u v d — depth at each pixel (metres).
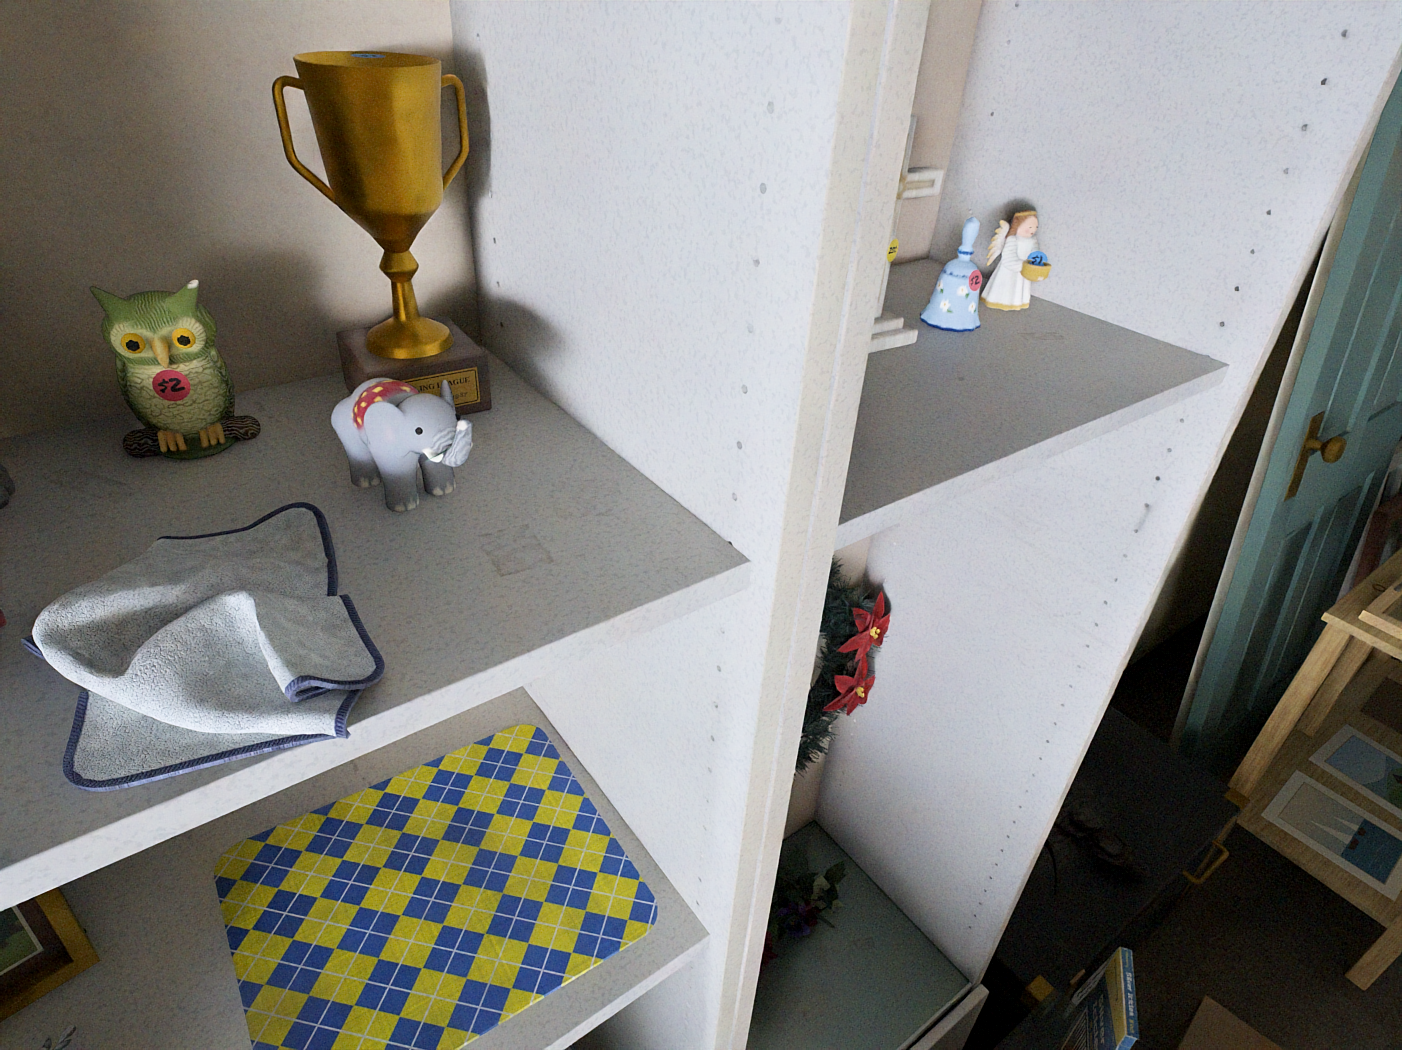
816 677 1.301
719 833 0.598
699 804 0.611
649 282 0.461
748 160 0.369
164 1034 0.584
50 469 0.495
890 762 1.318
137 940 0.636
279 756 0.333
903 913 1.409
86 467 0.500
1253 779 1.815
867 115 0.331
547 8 0.463
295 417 0.566
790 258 0.366
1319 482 1.788
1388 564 1.731
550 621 0.409
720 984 0.682
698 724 0.574
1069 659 0.985
